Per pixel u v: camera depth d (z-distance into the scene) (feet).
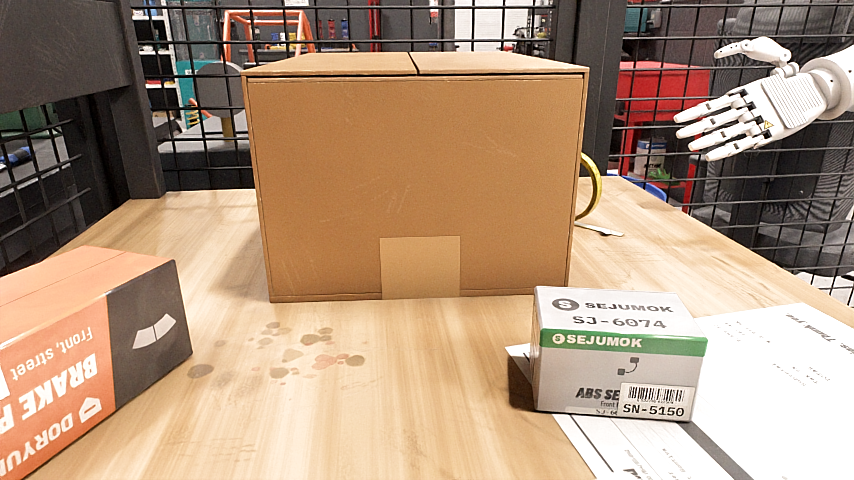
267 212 1.466
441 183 1.466
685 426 1.071
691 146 2.174
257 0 21.734
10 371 0.908
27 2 1.656
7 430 0.915
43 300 1.036
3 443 0.912
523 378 1.223
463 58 1.859
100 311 1.055
